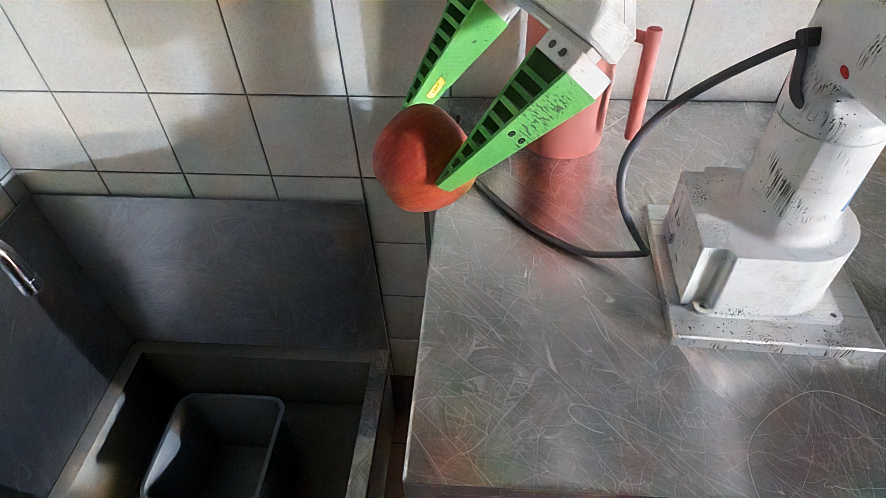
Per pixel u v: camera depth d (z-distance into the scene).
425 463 0.442
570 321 0.535
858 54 0.354
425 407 0.475
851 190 0.440
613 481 0.429
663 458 0.440
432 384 0.491
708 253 0.478
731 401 0.473
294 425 1.391
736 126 0.755
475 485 0.430
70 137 0.930
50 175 0.993
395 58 0.792
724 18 0.723
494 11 0.353
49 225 1.067
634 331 0.525
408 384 1.401
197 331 1.294
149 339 1.331
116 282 1.184
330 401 1.414
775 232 0.475
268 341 1.304
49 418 1.082
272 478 1.158
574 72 0.277
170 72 0.831
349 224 1.018
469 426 0.462
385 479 1.329
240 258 1.104
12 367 0.993
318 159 0.928
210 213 1.022
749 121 0.762
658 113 0.435
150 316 1.264
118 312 1.261
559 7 0.290
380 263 1.100
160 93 0.862
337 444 1.354
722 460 0.438
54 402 1.094
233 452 1.342
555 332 0.526
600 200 0.656
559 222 0.631
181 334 1.307
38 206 1.038
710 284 0.504
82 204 1.027
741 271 0.475
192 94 0.857
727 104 0.793
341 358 1.289
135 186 0.998
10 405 0.991
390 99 0.839
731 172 0.543
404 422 1.445
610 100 0.807
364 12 0.748
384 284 1.144
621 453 0.444
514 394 0.482
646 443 0.449
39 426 1.058
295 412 1.415
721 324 0.510
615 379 0.490
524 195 0.665
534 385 0.488
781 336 0.499
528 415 0.468
